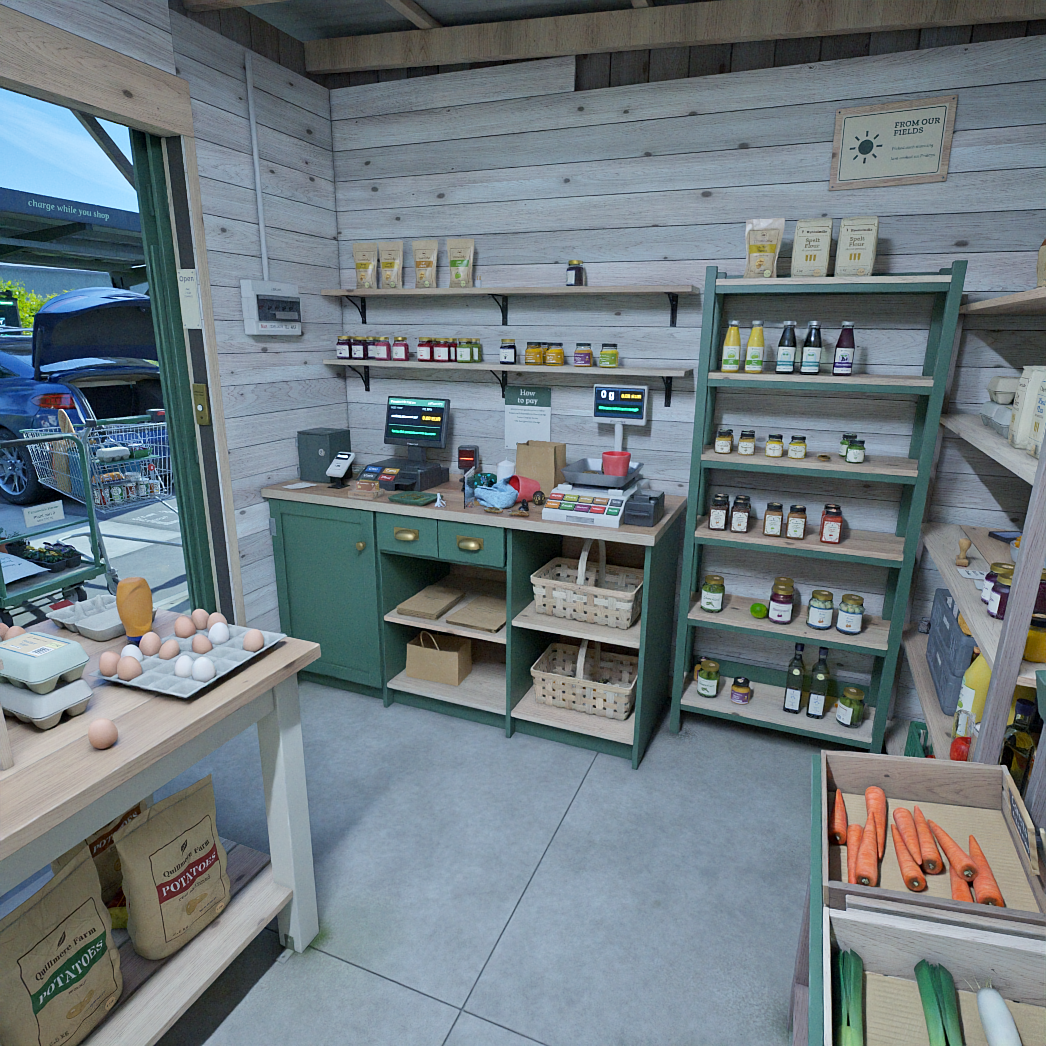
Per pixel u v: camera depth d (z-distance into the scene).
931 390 2.077
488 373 2.928
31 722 1.247
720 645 2.833
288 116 2.690
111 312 6.278
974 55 2.066
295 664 1.506
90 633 1.564
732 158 2.378
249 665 1.471
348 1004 1.590
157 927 1.457
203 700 1.329
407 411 2.916
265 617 2.896
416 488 2.731
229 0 2.235
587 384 2.774
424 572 3.004
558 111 2.558
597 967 1.692
